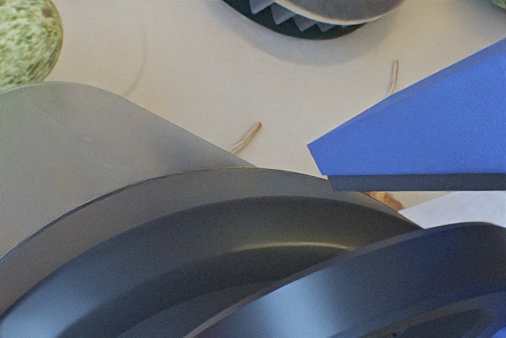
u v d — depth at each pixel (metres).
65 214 0.144
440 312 0.073
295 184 0.144
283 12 0.436
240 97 0.423
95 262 0.129
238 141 0.416
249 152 0.418
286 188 0.141
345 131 0.096
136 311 0.128
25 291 0.129
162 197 0.139
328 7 0.432
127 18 0.401
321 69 0.453
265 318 0.071
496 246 0.076
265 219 0.134
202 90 0.413
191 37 0.416
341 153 0.099
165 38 0.409
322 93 0.449
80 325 0.127
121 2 0.401
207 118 0.411
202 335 0.074
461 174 0.084
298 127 0.436
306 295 0.071
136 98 0.394
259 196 0.136
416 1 0.500
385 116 0.088
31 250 0.139
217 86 0.417
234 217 0.133
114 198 0.143
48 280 0.128
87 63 0.385
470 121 0.077
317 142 0.102
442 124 0.081
